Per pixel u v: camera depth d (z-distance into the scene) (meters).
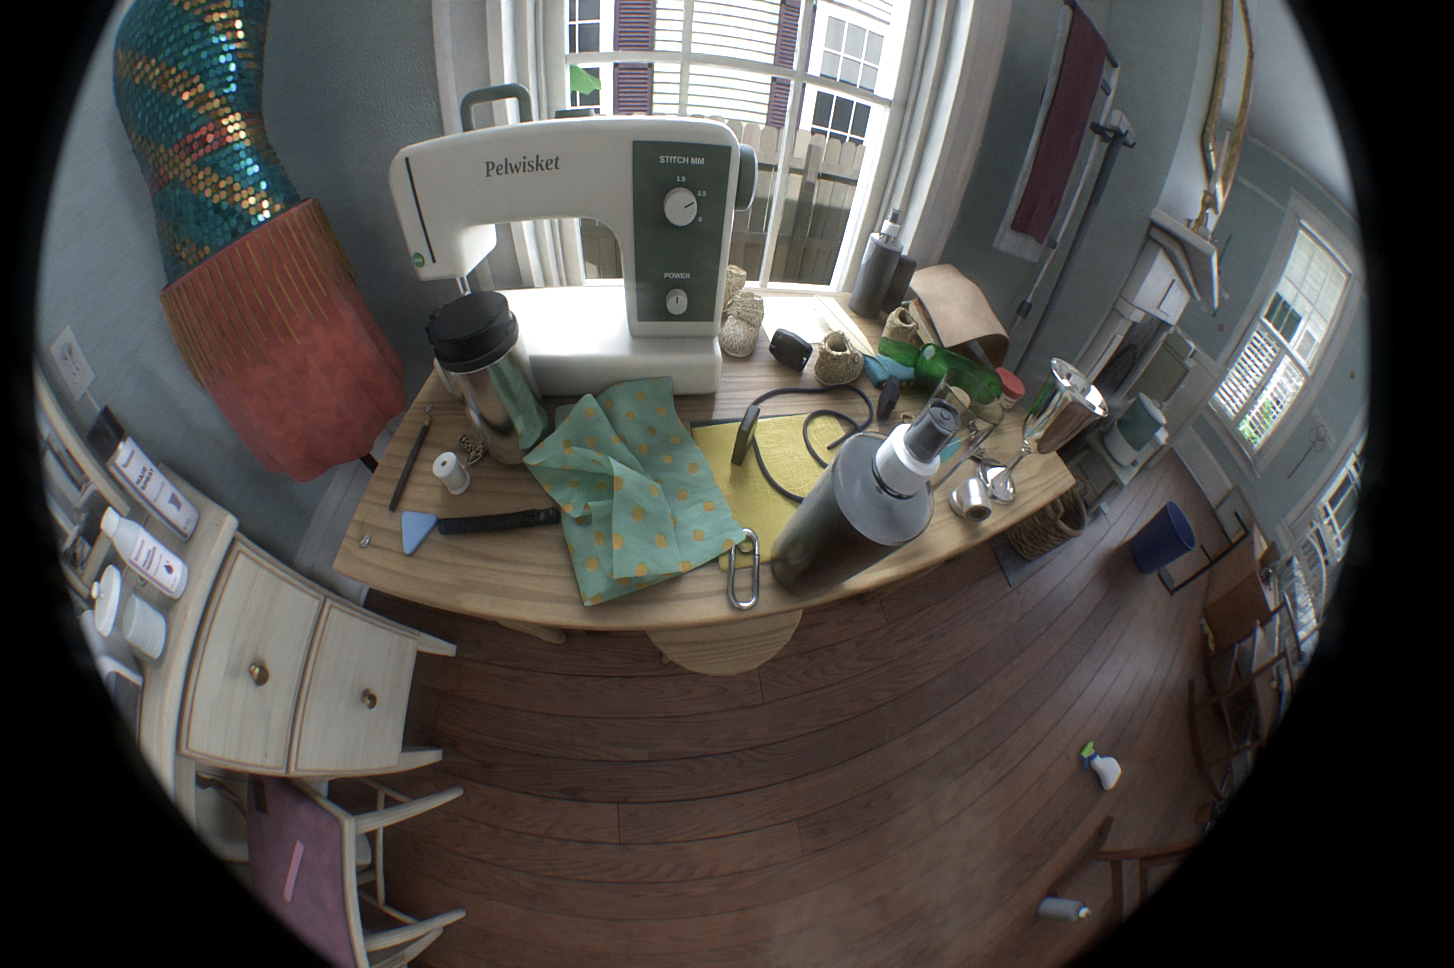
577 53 0.430
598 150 0.242
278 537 0.337
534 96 0.433
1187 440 0.960
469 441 0.301
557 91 0.462
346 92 0.298
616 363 0.346
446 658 0.540
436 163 0.217
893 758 0.435
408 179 0.217
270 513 0.331
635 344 0.364
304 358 0.249
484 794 0.310
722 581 0.239
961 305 0.488
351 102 0.314
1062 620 0.583
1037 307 0.716
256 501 0.297
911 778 0.380
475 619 0.648
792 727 0.539
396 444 0.285
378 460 0.771
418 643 0.426
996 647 0.599
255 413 0.198
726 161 0.260
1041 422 0.235
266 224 0.169
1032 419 0.249
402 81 0.333
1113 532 0.776
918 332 0.535
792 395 0.415
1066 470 0.315
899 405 0.413
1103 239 0.461
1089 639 0.481
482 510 0.256
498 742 0.424
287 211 0.206
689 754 0.488
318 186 0.376
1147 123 0.240
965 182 0.549
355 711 0.197
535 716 0.501
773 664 0.669
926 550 0.255
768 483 0.314
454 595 0.192
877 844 0.261
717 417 0.378
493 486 0.277
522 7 0.324
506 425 0.257
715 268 0.325
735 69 0.490
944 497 0.301
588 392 0.366
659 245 0.303
